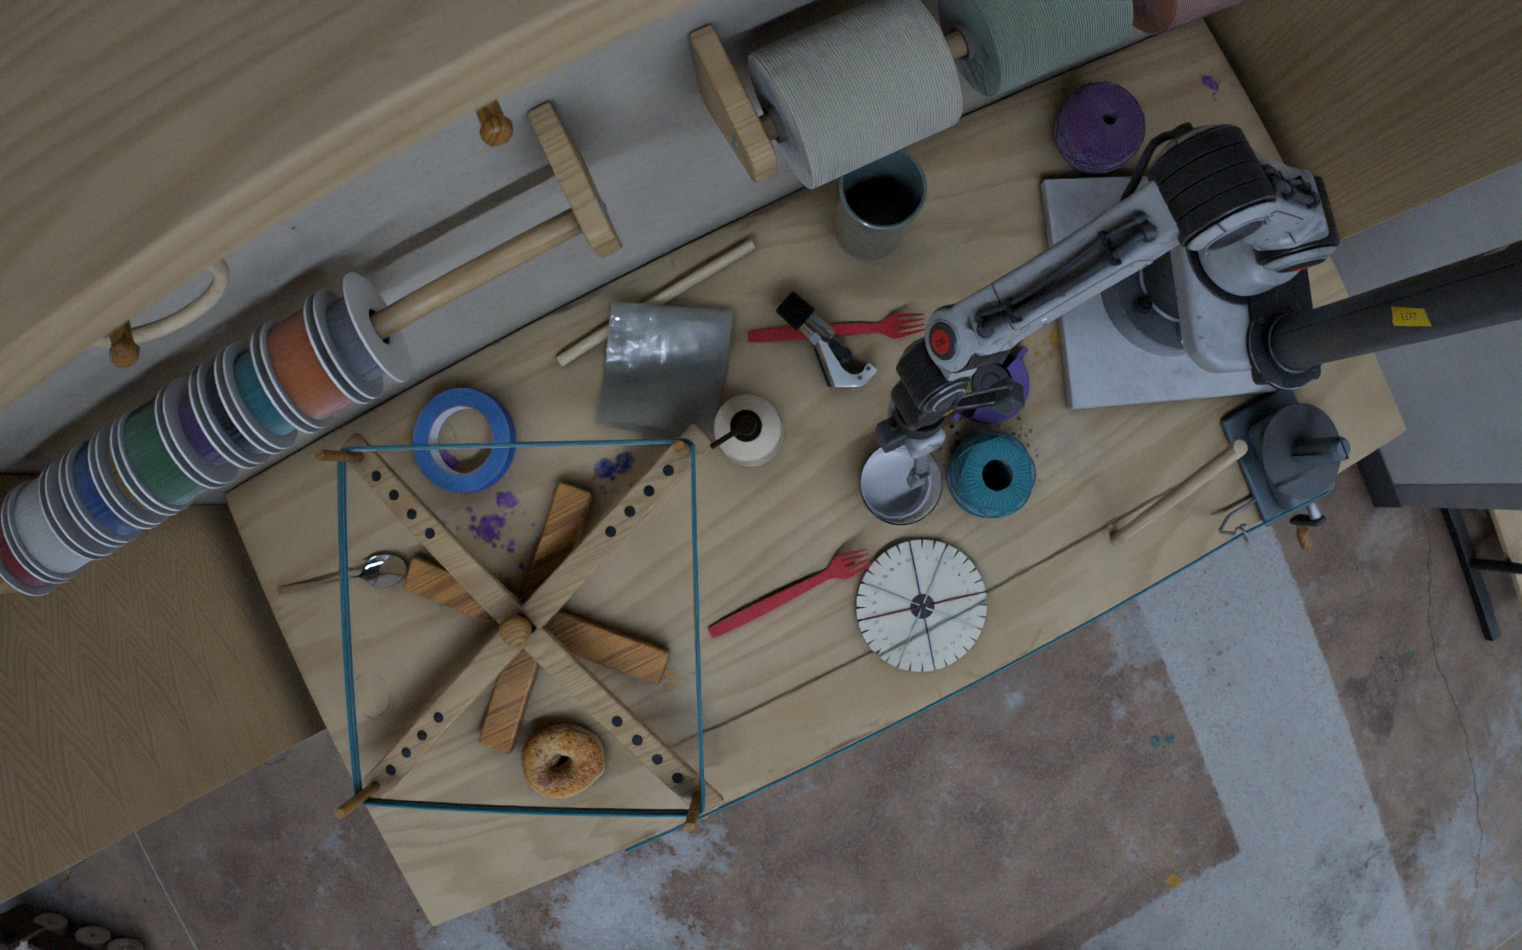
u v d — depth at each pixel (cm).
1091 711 179.6
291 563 104.6
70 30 15.3
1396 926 177.9
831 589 104.6
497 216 72.6
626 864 178.5
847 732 104.1
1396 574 180.5
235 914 177.8
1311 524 101.7
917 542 103.8
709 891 178.4
